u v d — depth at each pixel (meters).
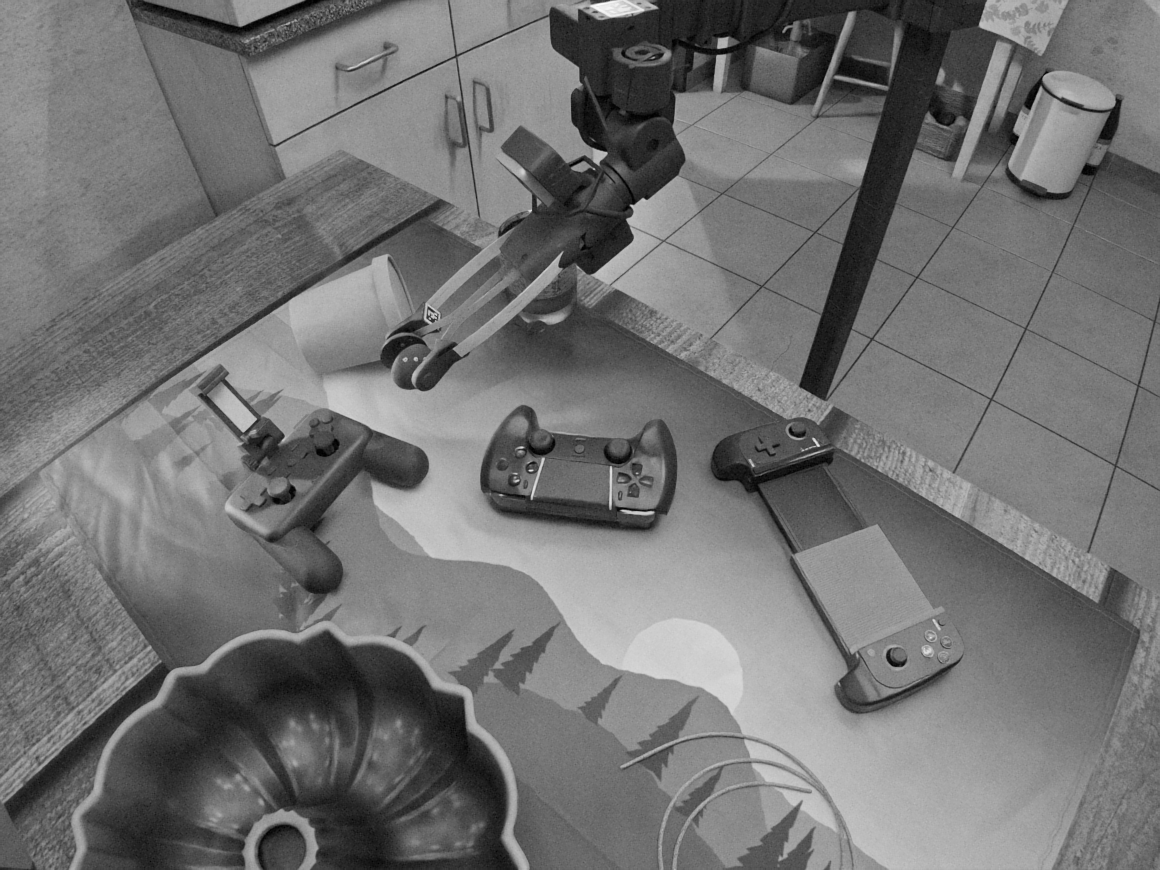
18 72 0.955
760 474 0.562
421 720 0.448
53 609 0.518
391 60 1.099
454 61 1.205
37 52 0.963
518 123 1.425
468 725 0.373
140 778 0.377
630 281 1.907
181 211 1.337
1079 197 2.205
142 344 0.714
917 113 0.720
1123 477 1.471
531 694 0.480
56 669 0.485
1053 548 0.541
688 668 0.490
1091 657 0.480
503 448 0.556
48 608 0.518
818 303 1.843
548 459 0.548
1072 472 1.484
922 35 0.651
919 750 0.447
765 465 0.566
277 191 0.895
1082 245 2.027
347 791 0.421
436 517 0.572
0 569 0.540
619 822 0.426
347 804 0.407
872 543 0.532
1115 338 1.760
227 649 0.398
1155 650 0.480
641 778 0.443
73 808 0.421
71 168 1.112
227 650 0.398
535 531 0.563
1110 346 1.740
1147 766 0.427
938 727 0.456
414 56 1.131
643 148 0.519
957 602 0.514
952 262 1.959
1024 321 1.800
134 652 0.497
